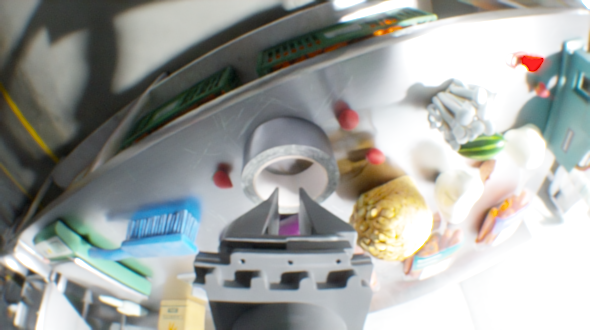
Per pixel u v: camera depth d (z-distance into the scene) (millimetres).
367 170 336
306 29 787
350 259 101
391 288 673
